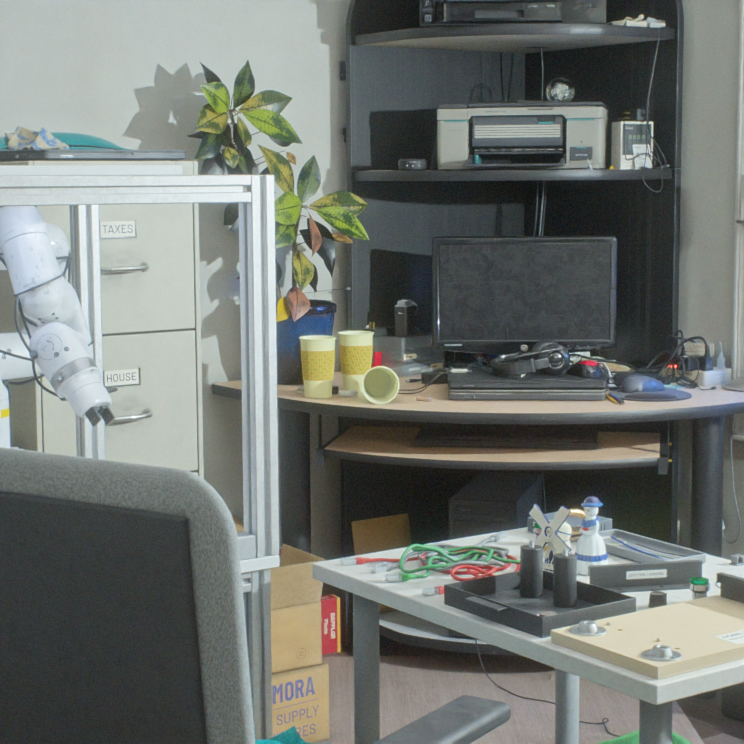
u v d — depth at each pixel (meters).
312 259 4.439
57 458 1.721
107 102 4.050
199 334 3.475
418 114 4.493
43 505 1.712
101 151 3.310
